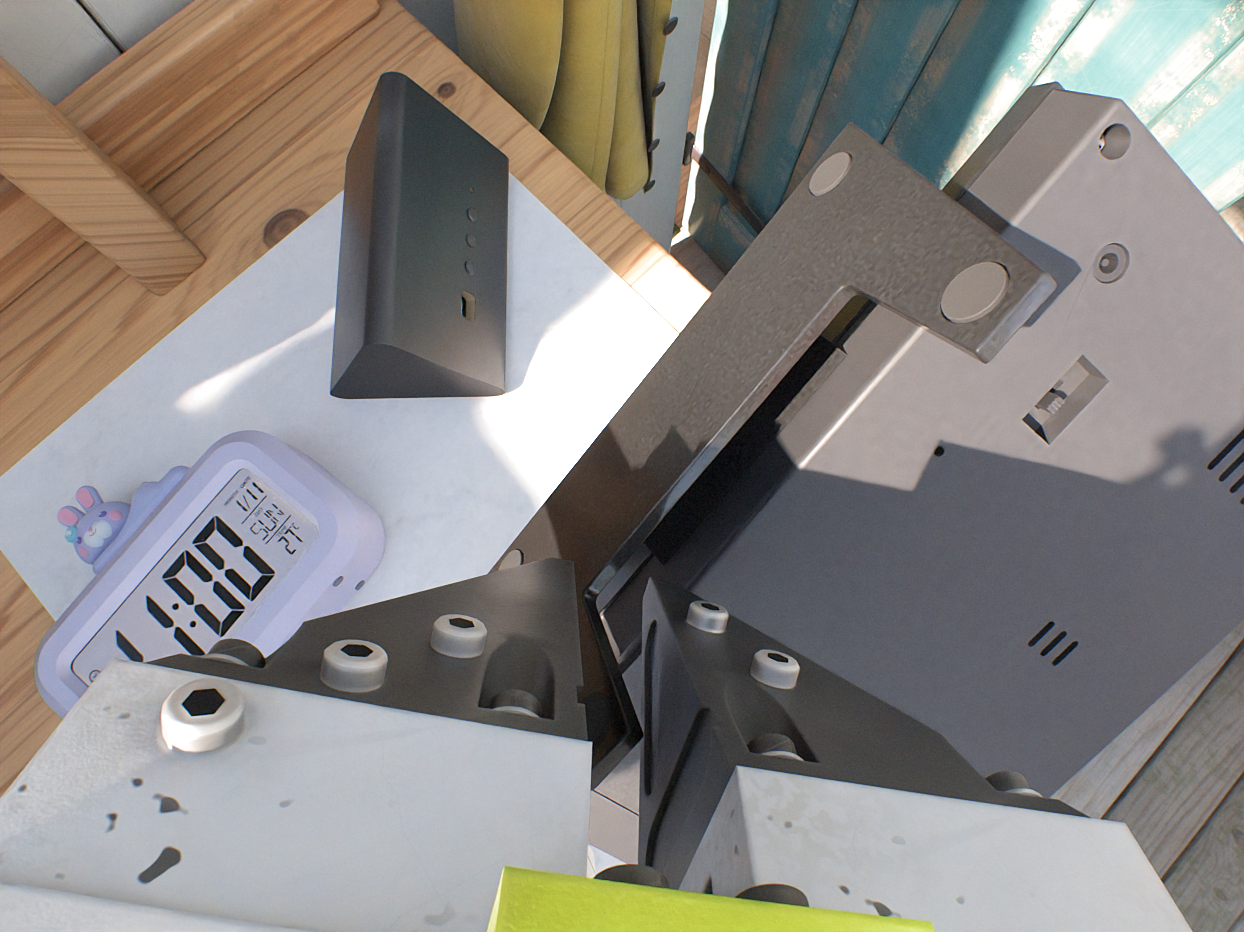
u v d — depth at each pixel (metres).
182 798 0.055
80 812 0.052
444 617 0.087
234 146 0.385
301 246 0.373
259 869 0.052
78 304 0.366
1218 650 1.169
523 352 0.364
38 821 0.051
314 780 0.059
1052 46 0.538
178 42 0.335
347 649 0.073
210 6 0.339
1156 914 0.067
